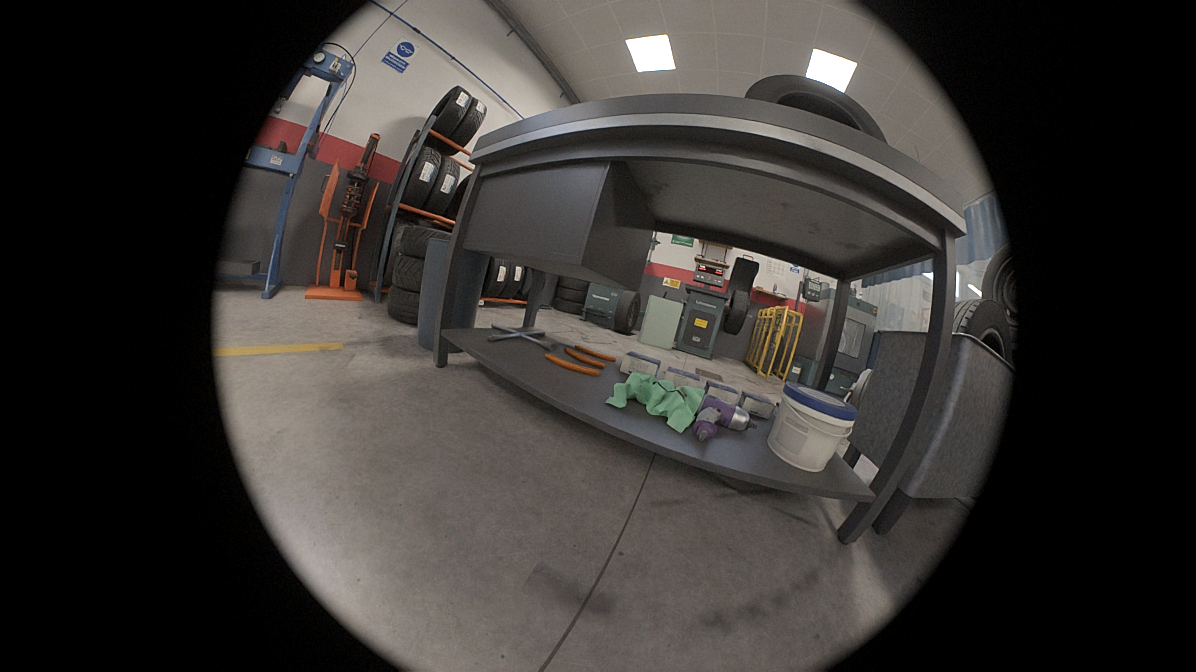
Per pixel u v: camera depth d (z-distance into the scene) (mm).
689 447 424
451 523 235
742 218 667
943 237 146
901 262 313
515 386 833
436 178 1291
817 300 2390
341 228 833
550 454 521
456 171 1411
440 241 771
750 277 3266
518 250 589
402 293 989
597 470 508
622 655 97
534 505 348
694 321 2891
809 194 387
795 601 136
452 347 907
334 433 230
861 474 500
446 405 549
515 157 585
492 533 253
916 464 188
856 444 469
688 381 766
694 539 326
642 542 313
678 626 142
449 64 1025
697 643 109
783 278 3156
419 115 1137
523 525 294
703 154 382
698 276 3251
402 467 284
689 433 486
